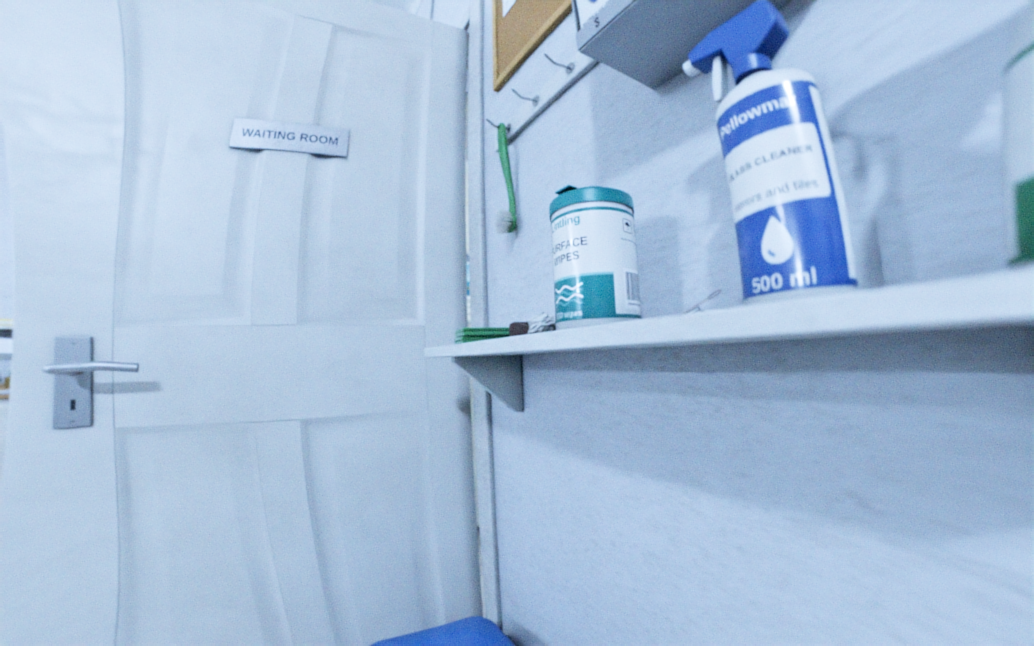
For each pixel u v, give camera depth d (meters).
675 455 0.436
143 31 0.579
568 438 0.622
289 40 0.717
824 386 0.285
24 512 0.477
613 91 0.502
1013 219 0.136
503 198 0.807
